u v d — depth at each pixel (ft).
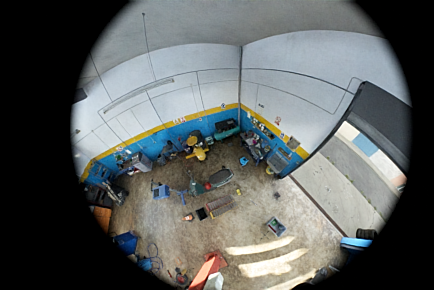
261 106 8.426
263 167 10.232
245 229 4.426
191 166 9.540
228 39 4.780
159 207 4.194
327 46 1.564
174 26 1.486
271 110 7.387
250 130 11.635
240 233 4.082
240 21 2.275
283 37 3.130
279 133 7.436
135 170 5.672
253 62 6.688
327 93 2.829
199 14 1.300
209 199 6.649
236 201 6.796
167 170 8.228
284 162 7.838
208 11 1.250
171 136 8.953
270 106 7.312
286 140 6.884
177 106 7.523
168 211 4.302
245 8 1.273
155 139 7.501
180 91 6.812
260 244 3.089
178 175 8.121
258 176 9.230
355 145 11.481
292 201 6.350
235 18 1.999
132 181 4.681
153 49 2.546
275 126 7.630
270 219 5.105
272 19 1.815
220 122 12.050
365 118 1.085
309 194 6.559
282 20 1.705
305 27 1.600
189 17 1.291
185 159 10.237
